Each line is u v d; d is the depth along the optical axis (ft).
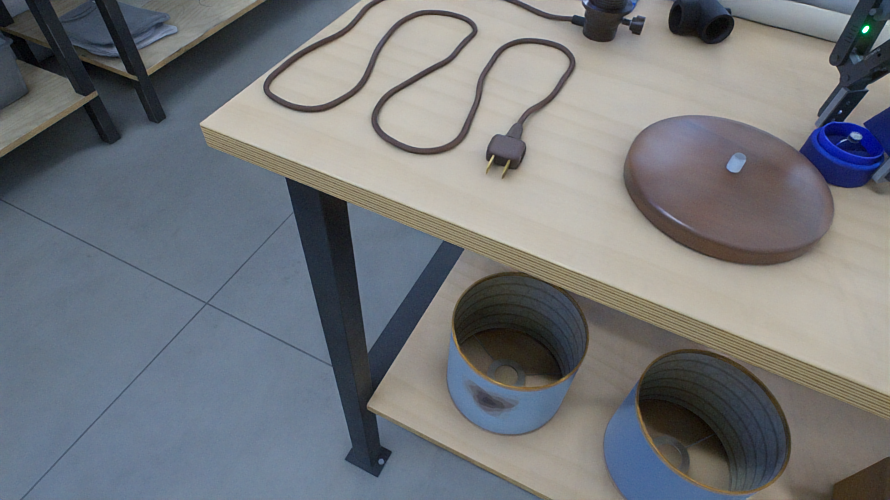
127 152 5.580
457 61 1.687
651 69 1.701
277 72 1.595
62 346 4.152
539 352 3.144
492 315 3.096
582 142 1.456
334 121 1.475
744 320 1.110
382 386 2.976
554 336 3.016
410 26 1.814
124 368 4.055
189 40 5.883
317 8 7.631
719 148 1.348
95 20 5.757
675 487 2.268
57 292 4.463
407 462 3.694
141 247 4.794
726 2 1.918
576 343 2.768
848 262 1.221
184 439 3.736
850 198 1.357
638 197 1.286
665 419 2.910
